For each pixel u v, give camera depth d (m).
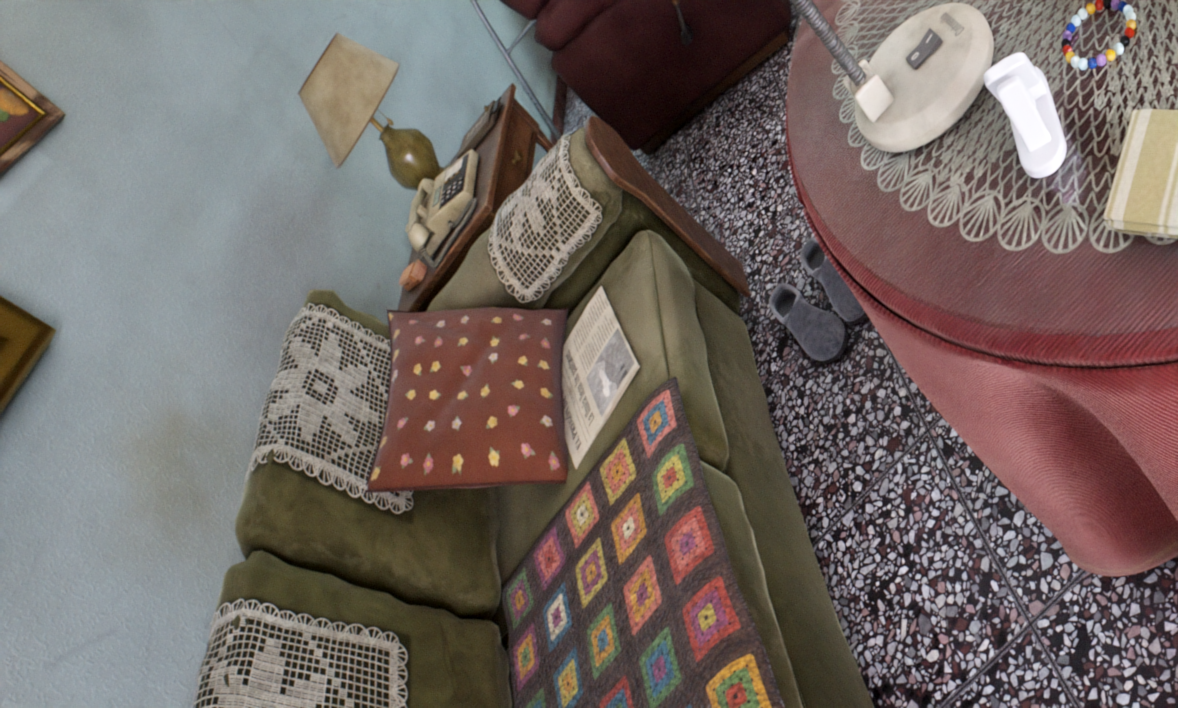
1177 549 0.995
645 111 2.134
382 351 0.862
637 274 1.169
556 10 1.804
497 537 0.936
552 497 0.939
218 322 0.703
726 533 0.867
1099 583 1.051
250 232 0.861
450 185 1.286
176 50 0.760
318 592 0.525
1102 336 0.432
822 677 0.890
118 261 0.515
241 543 0.474
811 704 0.825
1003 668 1.020
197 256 0.697
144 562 0.404
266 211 0.929
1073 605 1.044
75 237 0.443
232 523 0.581
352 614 0.557
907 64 0.592
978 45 0.576
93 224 0.482
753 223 1.827
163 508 0.466
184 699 0.379
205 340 0.659
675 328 1.099
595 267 1.247
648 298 1.124
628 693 0.703
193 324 0.642
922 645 1.077
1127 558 0.921
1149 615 1.000
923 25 0.614
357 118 1.157
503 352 0.987
